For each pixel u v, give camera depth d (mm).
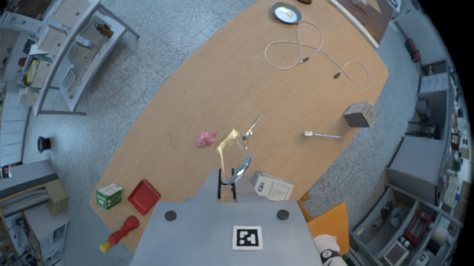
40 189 1484
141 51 1364
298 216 68
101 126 1571
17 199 1028
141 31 1321
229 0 1135
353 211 1307
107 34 1086
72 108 1343
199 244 60
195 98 519
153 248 58
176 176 574
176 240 62
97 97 1524
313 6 371
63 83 1272
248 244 58
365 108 328
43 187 1532
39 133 1861
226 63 484
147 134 565
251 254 54
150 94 1428
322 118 465
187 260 53
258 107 495
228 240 61
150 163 581
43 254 1422
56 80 1612
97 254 2018
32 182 1336
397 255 566
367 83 398
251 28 445
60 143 1752
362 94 414
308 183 509
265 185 466
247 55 468
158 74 1384
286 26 421
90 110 1566
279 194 464
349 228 1342
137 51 1369
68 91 1301
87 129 1613
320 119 467
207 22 1224
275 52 451
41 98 812
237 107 505
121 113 1506
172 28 1278
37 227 1298
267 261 50
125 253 1855
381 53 897
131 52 1379
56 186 1754
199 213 76
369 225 1169
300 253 50
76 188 1815
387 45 818
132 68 1409
